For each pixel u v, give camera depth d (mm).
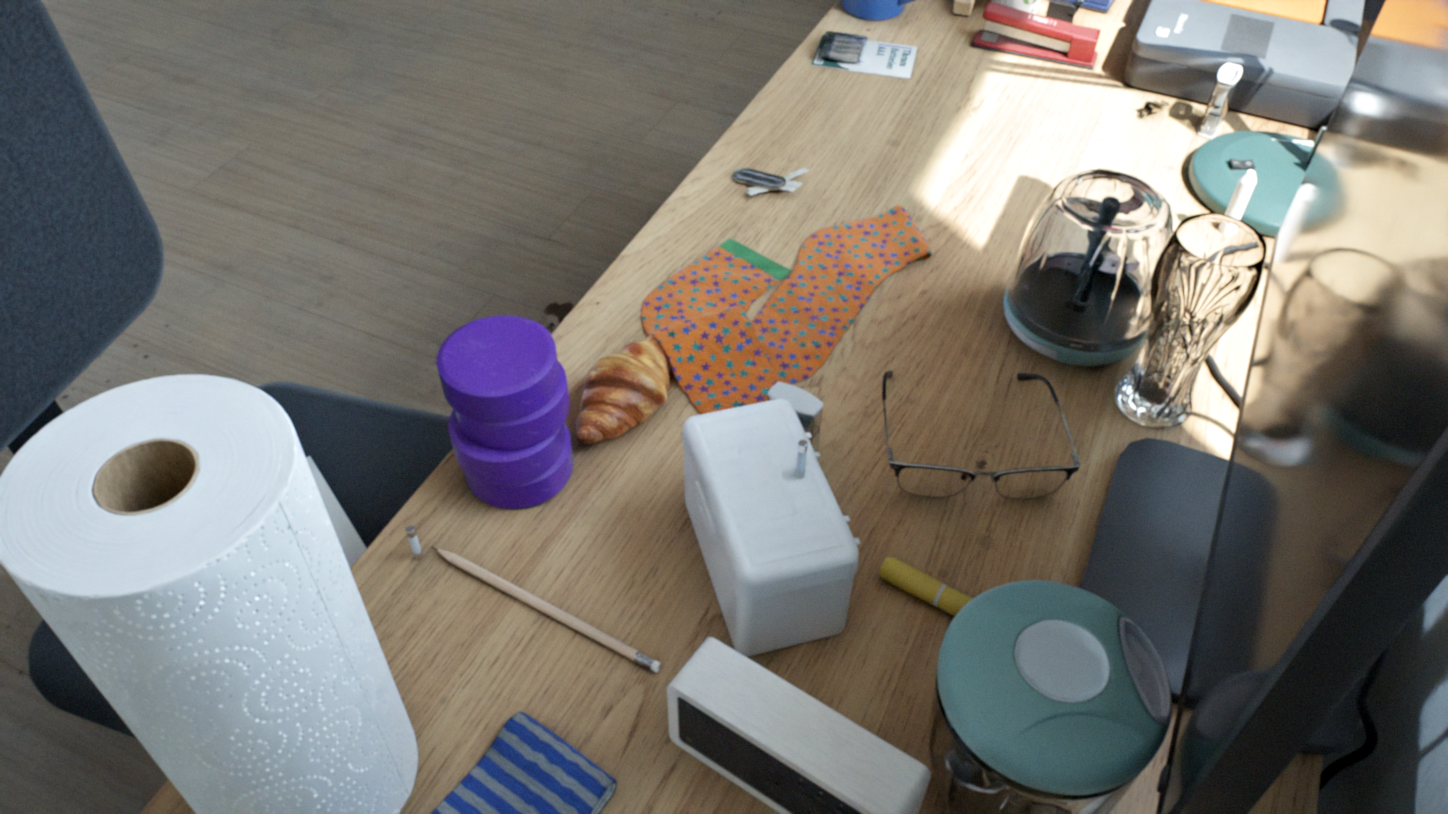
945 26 1321
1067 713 554
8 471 467
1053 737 550
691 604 755
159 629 445
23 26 952
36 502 455
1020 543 794
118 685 477
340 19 2841
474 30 2810
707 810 656
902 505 817
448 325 2043
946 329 951
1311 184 773
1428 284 396
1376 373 424
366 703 577
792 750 608
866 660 727
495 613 749
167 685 474
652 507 813
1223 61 1164
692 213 1060
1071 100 1209
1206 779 477
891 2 1312
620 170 2392
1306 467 486
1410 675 734
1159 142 1154
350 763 582
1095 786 547
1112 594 749
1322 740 677
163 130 2479
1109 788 553
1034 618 591
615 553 784
